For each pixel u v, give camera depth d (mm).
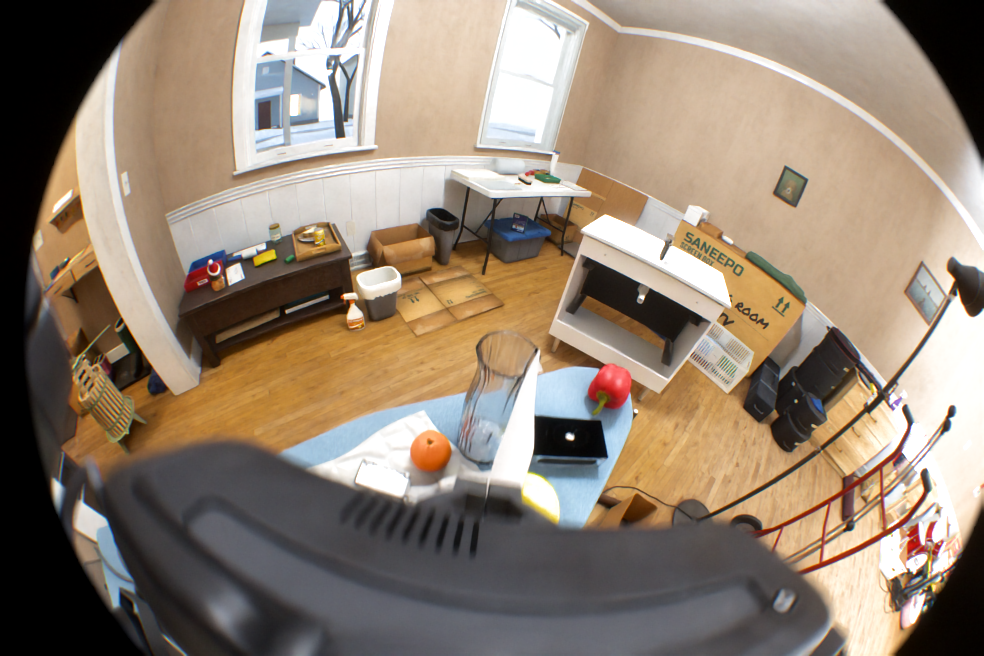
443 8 1143
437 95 1676
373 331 1700
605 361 1667
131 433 584
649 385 1589
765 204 1847
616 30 1939
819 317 1726
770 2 438
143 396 771
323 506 58
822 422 1330
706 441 1569
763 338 1957
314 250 1435
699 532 74
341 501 64
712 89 1702
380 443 385
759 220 1947
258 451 68
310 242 1493
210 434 896
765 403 1695
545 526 78
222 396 1065
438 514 73
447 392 1505
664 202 2609
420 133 1825
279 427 1090
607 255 1337
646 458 1424
